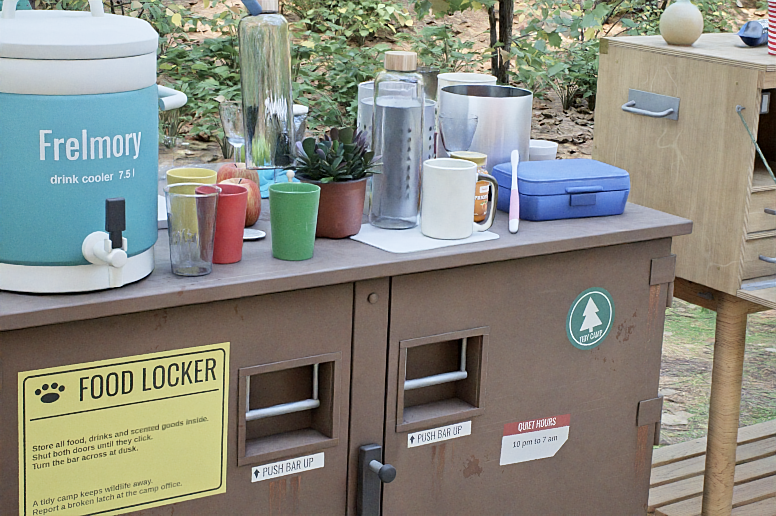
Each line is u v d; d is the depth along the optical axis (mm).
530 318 2323
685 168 2666
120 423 1950
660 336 2501
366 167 2206
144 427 1972
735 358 2665
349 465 2186
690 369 4406
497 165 2462
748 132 2514
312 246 2102
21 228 1844
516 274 2285
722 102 2576
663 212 2495
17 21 1842
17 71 1798
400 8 11598
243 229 2068
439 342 2302
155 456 1992
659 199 2730
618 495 2533
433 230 2234
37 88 1802
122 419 1951
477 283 2244
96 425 1931
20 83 1801
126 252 1905
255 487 2098
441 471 2291
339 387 2139
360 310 2131
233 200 2032
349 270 2073
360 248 2174
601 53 2815
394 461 2233
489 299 2265
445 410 2287
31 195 1832
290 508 2142
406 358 2272
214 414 2030
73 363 1892
